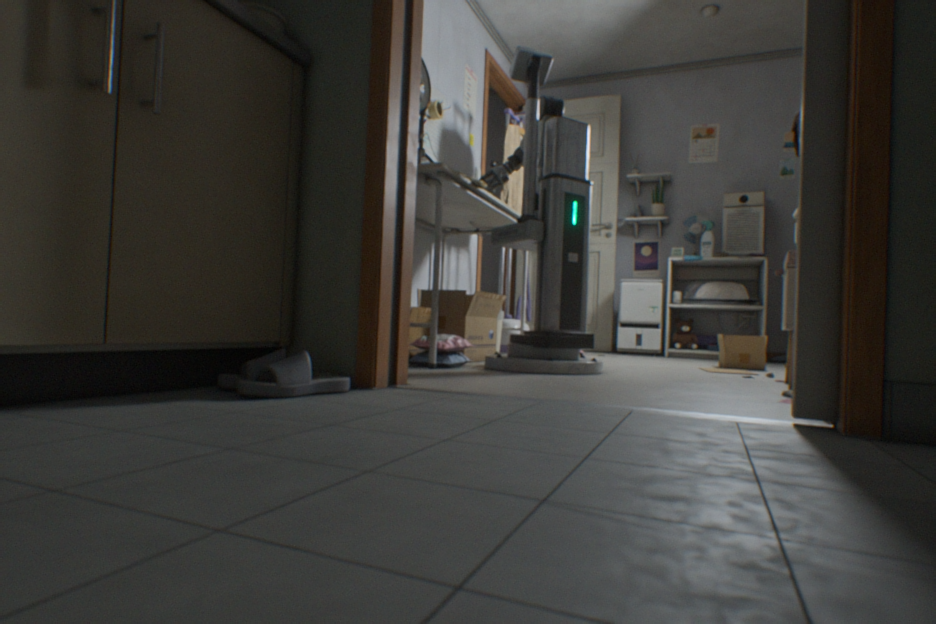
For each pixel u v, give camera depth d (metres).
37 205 0.894
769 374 2.359
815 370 1.046
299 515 0.464
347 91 1.412
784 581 0.376
